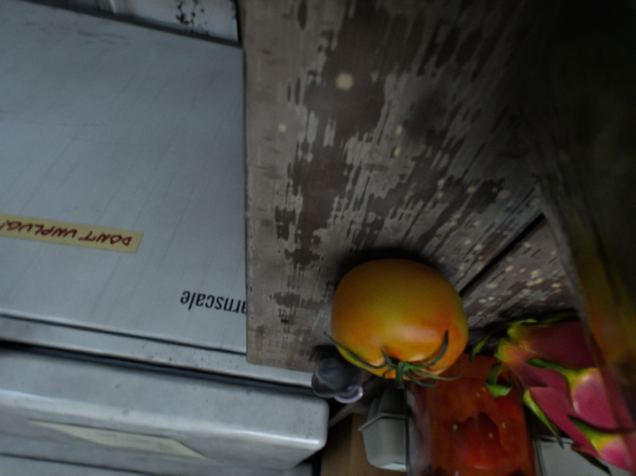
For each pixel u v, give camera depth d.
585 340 0.193
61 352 0.436
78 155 0.599
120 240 0.521
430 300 0.157
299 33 0.105
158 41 0.825
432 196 0.153
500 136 0.126
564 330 0.204
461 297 0.222
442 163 0.138
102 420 0.407
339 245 0.189
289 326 0.284
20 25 0.776
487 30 0.099
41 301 0.456
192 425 0.403
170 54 0.804
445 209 0.158
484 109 0.118
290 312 0.262
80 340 0.435
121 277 0.491
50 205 0.536
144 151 0.627
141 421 0.400
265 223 0.180
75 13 0.836
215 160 0.642
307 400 0.435
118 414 0.397
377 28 0.102
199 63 0.802
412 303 0.155
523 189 0.144
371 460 0.386
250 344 0.327
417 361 0.175
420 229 0.171
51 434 0.650
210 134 0.678
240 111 0.731
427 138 0.130
